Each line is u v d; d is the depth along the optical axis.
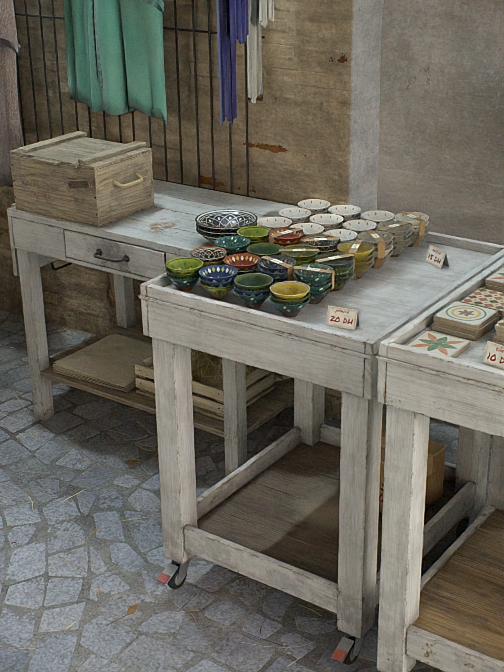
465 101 3.188
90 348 3.704
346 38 3.170
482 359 2.072
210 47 3.427
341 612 2.511
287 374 2.346
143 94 3.384
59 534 3.061
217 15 3.084
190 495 2.732
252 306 2.423
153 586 2.837
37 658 2.591
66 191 3.238
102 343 3.741
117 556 2.962
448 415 2.058
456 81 3.183
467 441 2.879
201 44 3.468
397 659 2.363
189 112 3.585
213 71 3.475
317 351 2.277
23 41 4.024
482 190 3.252
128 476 3.340
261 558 2.613
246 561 2.645
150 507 3.178
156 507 3.178
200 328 2.447
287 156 3.425
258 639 2.646
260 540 2.762
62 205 3.267
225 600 2.785
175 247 3.050
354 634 2.510
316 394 3.147
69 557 2.960
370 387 2.230
